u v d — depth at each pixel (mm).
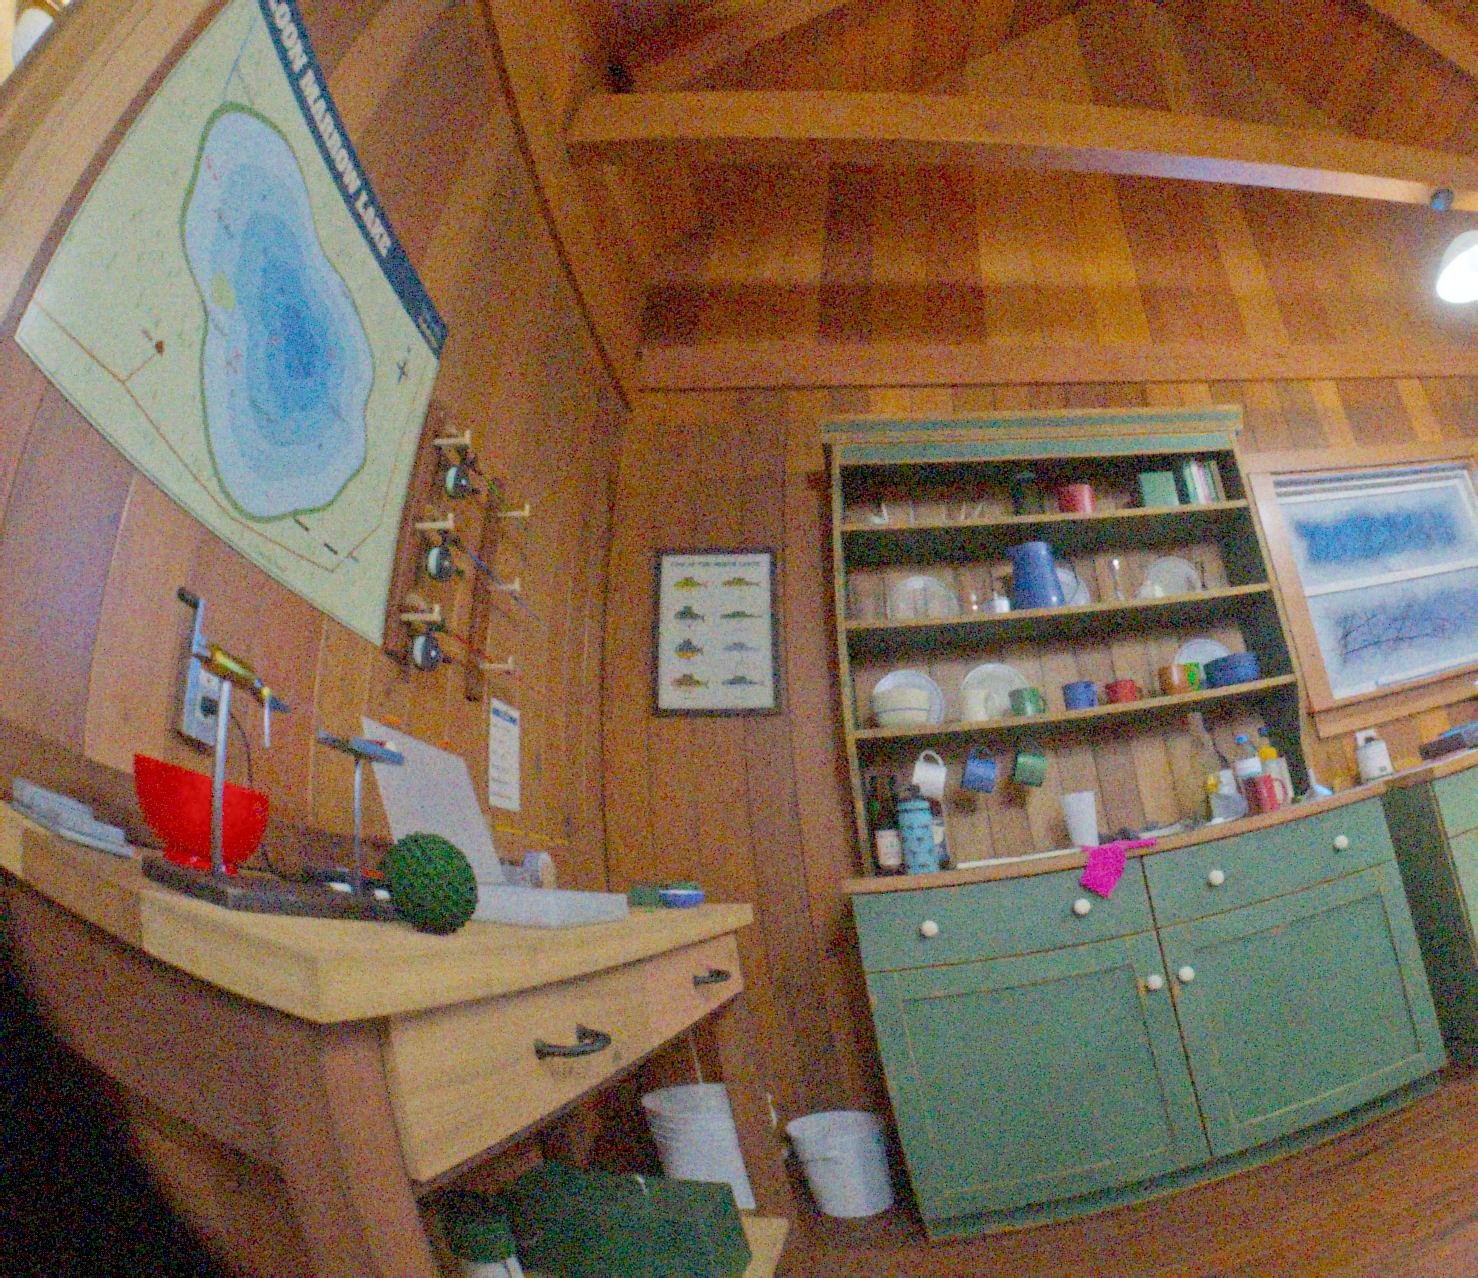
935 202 3108
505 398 1333
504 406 1327
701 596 1995
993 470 2423
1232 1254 835
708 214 2709
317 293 670
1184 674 2084
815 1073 1366
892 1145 1303
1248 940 1496
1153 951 1429
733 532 2139
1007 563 2348
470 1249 271
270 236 554
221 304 466
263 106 502
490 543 1188
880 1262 828
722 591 2025
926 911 1355
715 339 2469
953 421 2220
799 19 2342
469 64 1059
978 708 1869
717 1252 524
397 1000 209
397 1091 177
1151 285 3186
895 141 1858
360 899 311
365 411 799
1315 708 2311
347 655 681
